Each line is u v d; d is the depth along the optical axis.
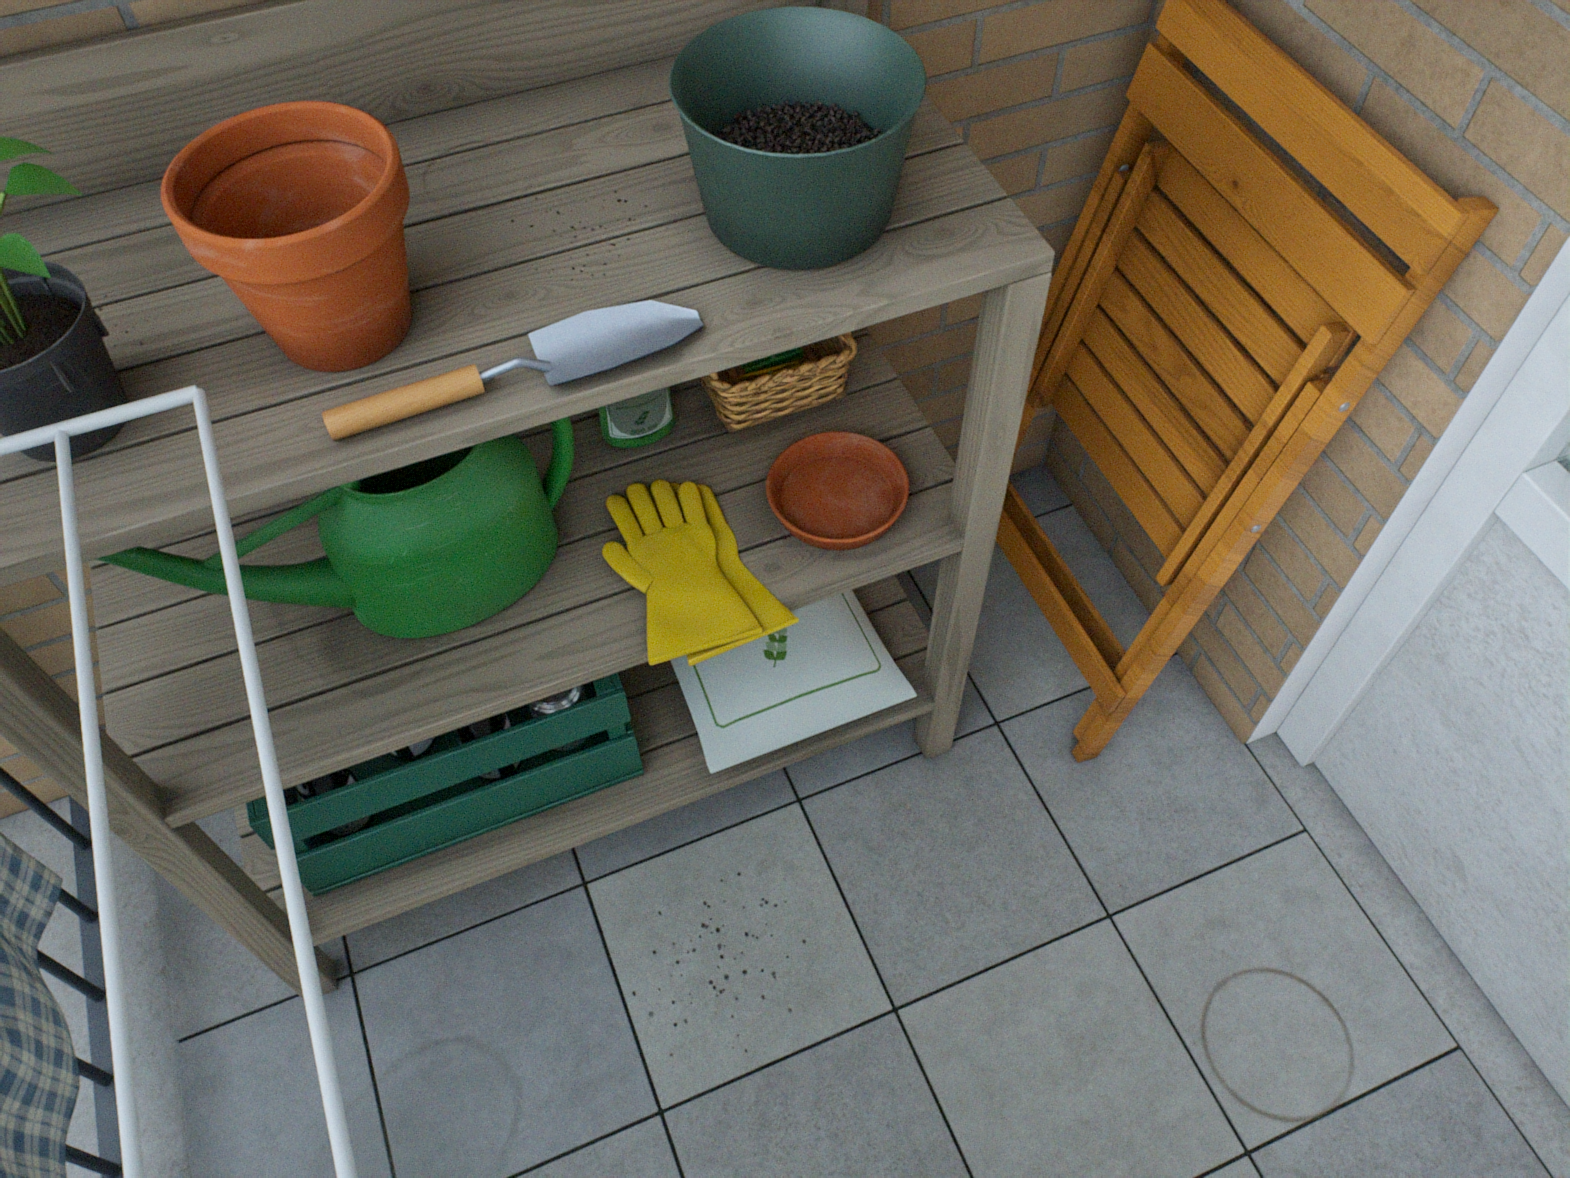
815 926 1.532
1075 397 1.555
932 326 1.601
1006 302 0.994
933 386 1.699
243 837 1.446
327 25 0.988
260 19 0.965
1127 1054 1.441
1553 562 1.148
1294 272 1.206
